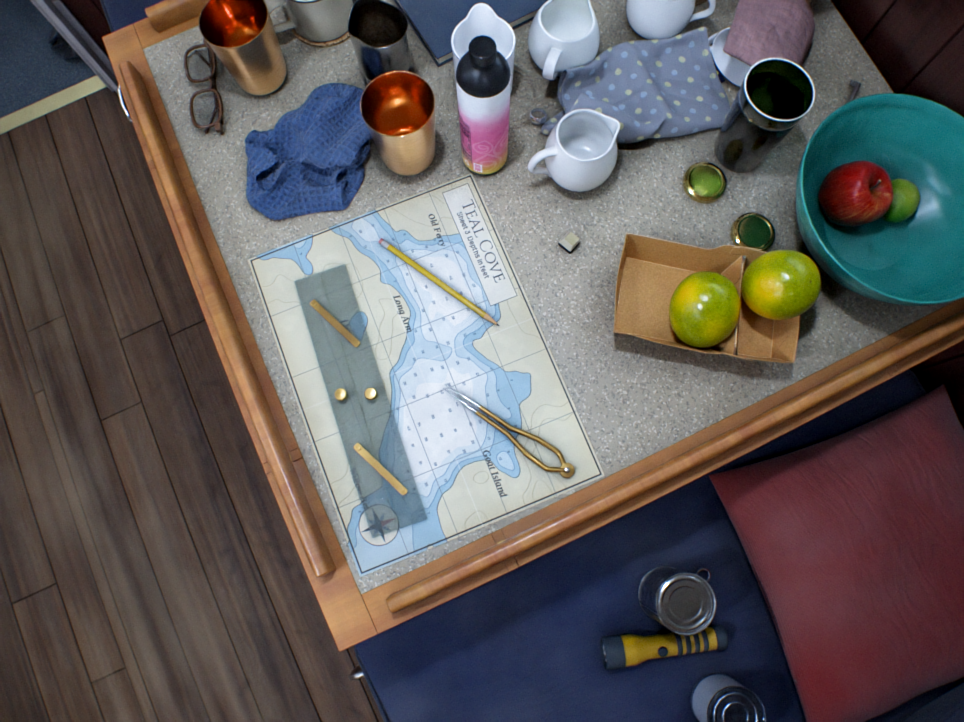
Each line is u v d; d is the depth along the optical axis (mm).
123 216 1626
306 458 767
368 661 974
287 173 830
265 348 793
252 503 1483
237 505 1483
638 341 791
